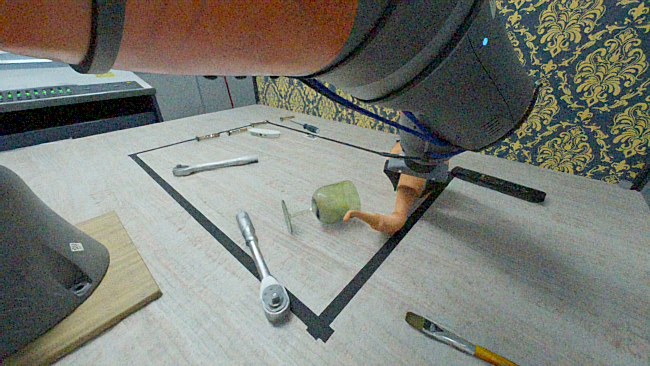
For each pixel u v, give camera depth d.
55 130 1.341
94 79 1.568
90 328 0.312
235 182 0.682
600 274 0.397
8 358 0.281
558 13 0.614
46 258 0.323
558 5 0.609
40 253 0.316
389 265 0.418
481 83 0.199
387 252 0.444
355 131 1.093
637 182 0.618
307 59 0.105
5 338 0.279
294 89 1.369
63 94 1.291
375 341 0.310
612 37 0.571
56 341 0.298
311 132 1.084
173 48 0.067
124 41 0.059
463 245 0.459
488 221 0.522
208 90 2.871
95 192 0.639
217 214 0.551
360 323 0.330
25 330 0.292
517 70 0.215
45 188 0.659
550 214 0.542
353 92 0.196
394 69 0.155
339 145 0.937
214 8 0.059
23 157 0.855
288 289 0.378
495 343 0.306
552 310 0.343
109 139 1.021
